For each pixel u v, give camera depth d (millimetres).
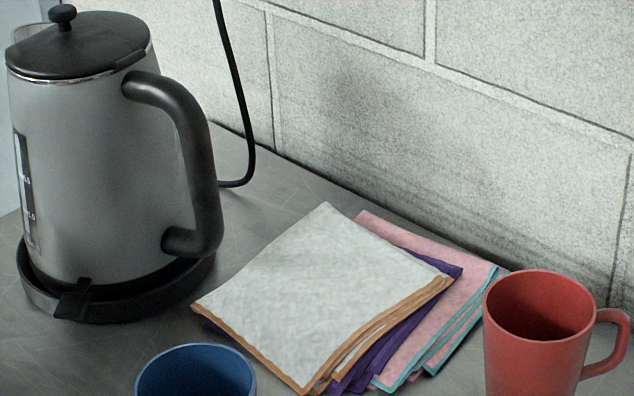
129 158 773
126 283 818
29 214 806
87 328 820
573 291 701
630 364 757
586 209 786
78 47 748
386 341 766
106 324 823
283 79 996
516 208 842
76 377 772
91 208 780
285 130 1032
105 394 755
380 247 842
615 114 725
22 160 781
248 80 1040
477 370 761
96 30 771
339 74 931
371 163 955
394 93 889
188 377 674
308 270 823
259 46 1001
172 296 835
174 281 831
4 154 1626
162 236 819
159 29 1121
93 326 822
